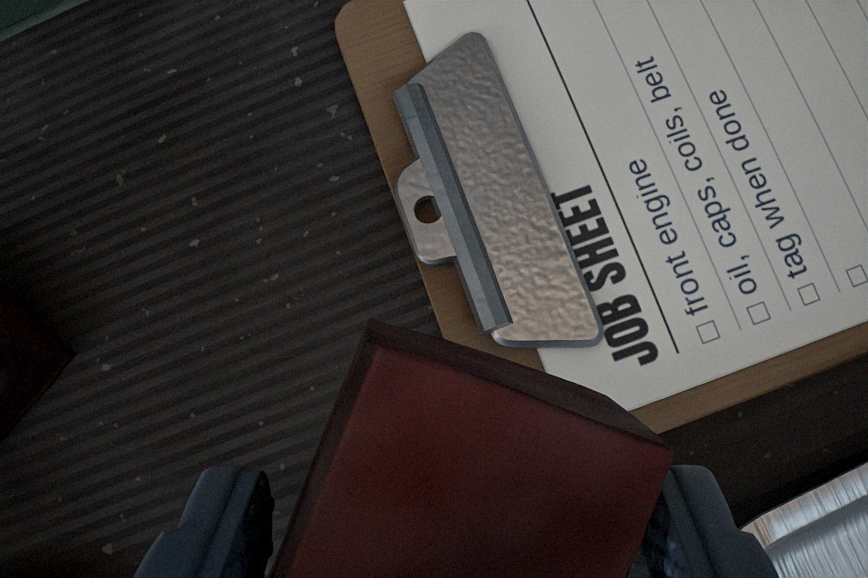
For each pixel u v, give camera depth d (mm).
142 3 283
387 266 254
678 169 245
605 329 238
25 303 266
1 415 248
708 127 246
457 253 239
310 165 264
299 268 257
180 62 276
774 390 235
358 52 265
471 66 254
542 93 254
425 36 262
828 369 234
